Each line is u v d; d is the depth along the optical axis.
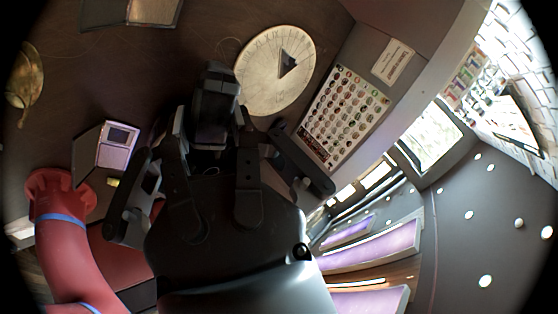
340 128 0.482
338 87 0.442
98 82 0.104
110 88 0.126
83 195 0.152
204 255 0.051
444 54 0.184
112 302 0.079
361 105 0.407
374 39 0.313
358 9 0.298
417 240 1.701
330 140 0.524
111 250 0.381
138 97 0.174
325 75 0.473
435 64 0.214
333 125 0.498
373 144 0.416
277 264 0.053
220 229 0.059
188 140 0.107
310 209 0.082
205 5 0.136
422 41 0.219
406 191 4.183
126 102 0.162
